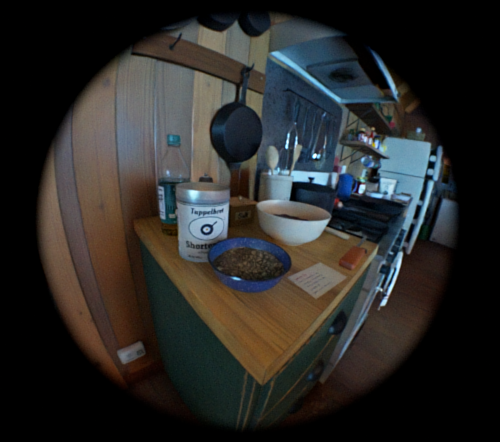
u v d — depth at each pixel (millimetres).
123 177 578
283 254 388
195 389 535
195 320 384
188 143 694
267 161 680
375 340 1214
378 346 1162
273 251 413
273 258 395
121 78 475
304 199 841
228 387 334
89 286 588
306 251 521
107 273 624
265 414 334
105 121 491
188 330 435
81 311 568
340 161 1695
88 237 551
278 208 665
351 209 1058
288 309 310
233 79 706
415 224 2314
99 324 643
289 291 355
